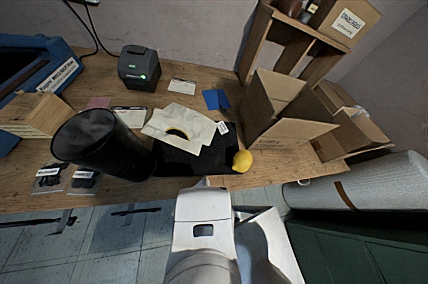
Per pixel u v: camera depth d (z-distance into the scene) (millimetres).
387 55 690
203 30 577
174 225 92
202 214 96
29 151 274
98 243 748
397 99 655
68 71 397
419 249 392
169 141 393
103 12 459
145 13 488
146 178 310
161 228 891
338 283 657
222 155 421
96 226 789
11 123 233
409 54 603
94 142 213
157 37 572
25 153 269
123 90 462
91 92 417
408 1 530
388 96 693
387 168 552
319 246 789
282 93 496
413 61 590
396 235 490
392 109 677
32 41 304
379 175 574
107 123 217
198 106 523
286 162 488
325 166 541
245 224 460
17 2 381
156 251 813
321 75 717
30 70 314
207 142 403
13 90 273
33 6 399
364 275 545
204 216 96
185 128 427
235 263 93
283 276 338
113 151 177
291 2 414
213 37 610
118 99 433
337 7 417
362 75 820
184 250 88
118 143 183
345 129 444
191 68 672
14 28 435
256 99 382
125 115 403
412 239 434
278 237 463
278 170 456
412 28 586
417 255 395
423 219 555
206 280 70
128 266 734
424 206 447
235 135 485
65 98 377
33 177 251
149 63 425
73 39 512
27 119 241
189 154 390
